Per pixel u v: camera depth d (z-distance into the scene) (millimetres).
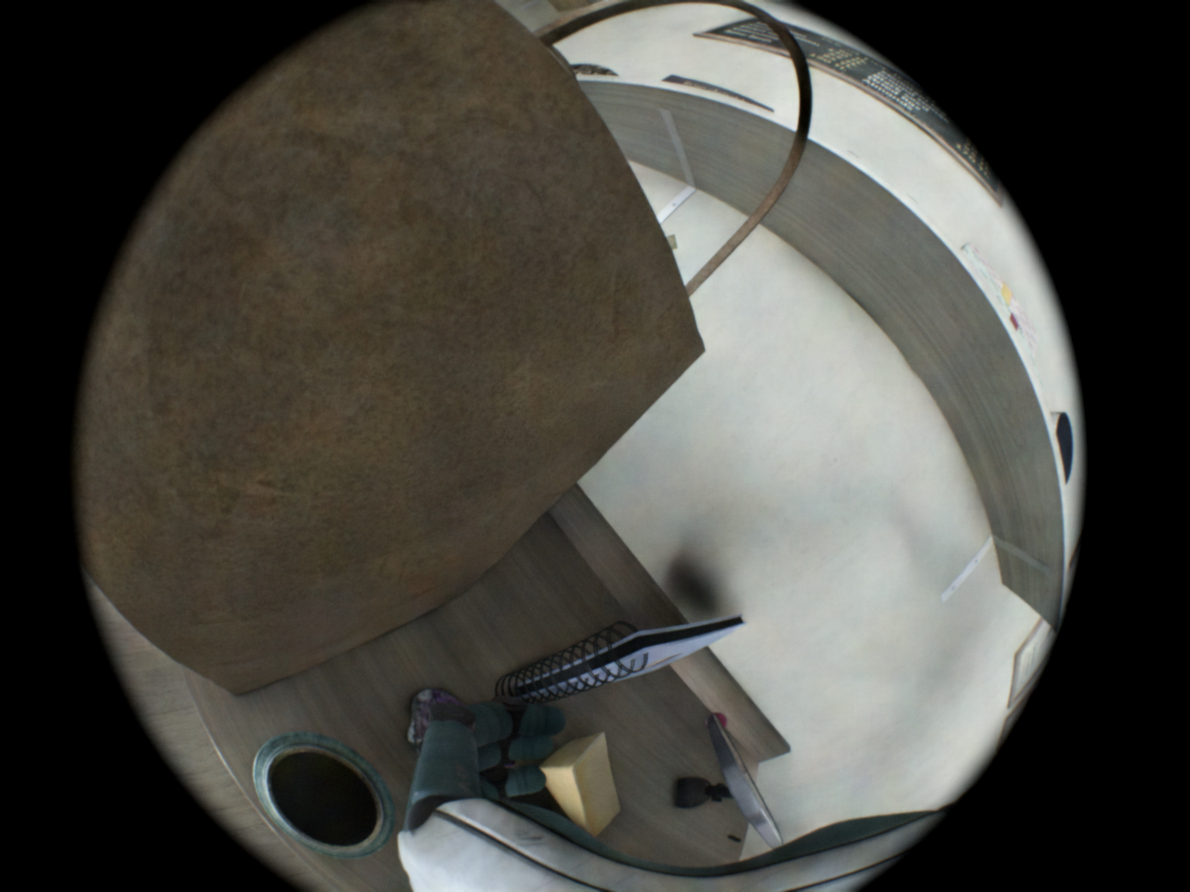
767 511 368
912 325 190
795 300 319
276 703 100
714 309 378
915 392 242
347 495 63
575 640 354
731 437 386
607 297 72
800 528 346
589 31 325
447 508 111
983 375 106
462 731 63
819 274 293
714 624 269
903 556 261
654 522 449
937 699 164
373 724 146
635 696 338
